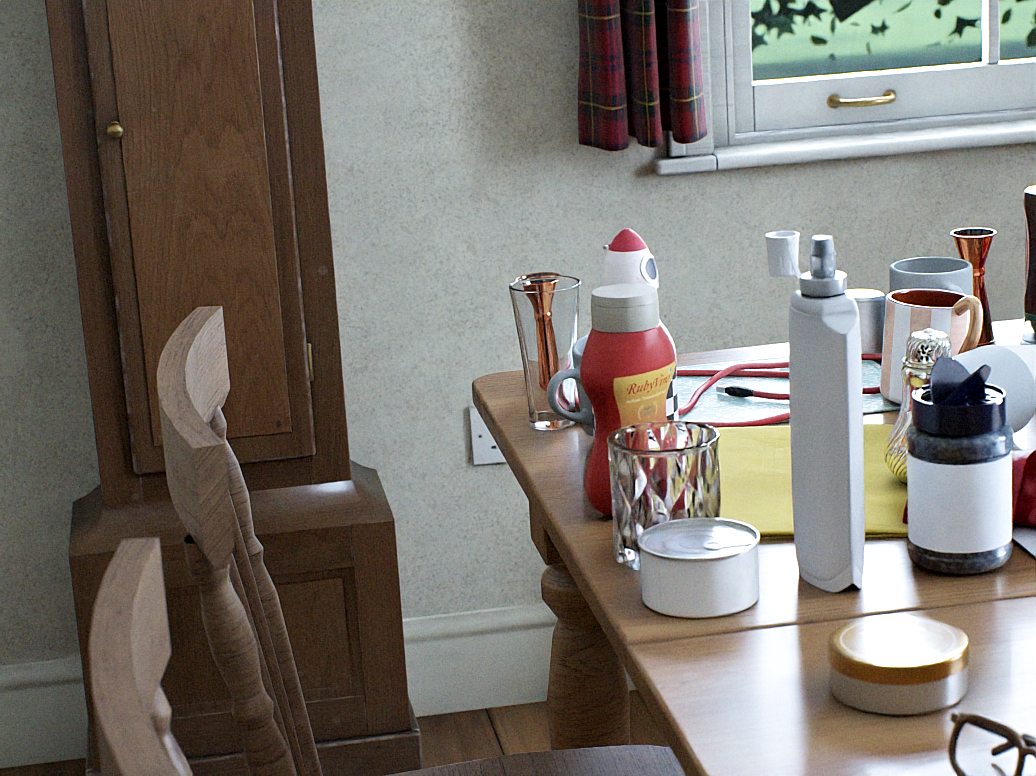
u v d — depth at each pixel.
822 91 3.212
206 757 2.973
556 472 1.888
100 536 2.898
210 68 2.769
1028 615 1.511
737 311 3.214
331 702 2.989
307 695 2.984
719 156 3.121
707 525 1.603
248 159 2.806
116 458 2.890
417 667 3.252
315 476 2.941
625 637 1.518
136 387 2.858
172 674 2.947
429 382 3.163
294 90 2.808
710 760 1.319
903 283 2.134
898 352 1.993
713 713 1.385
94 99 2.758
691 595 1.536
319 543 2.930
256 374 2.878
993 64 3.248
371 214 3.087
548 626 3.273
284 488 2.938
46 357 3.062
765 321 3.225
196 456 1.512
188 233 2.817
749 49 3.178
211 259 2.830
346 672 2.988
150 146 2.781
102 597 1.235
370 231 3.093
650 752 2.050
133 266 2.818
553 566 2.149
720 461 1.871
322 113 3.040
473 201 3.107
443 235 3.112
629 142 3.123
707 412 2.029
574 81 3.088
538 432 2.008
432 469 3.197
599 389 1.723
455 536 3.229
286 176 2.822
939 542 1.585
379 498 3.017
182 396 1.644
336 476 2.946
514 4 3.047
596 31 2.946
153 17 2.742
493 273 3.138
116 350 2.854
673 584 1.539
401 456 3.184
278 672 1.907
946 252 3.245
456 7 3.035
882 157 3.192
